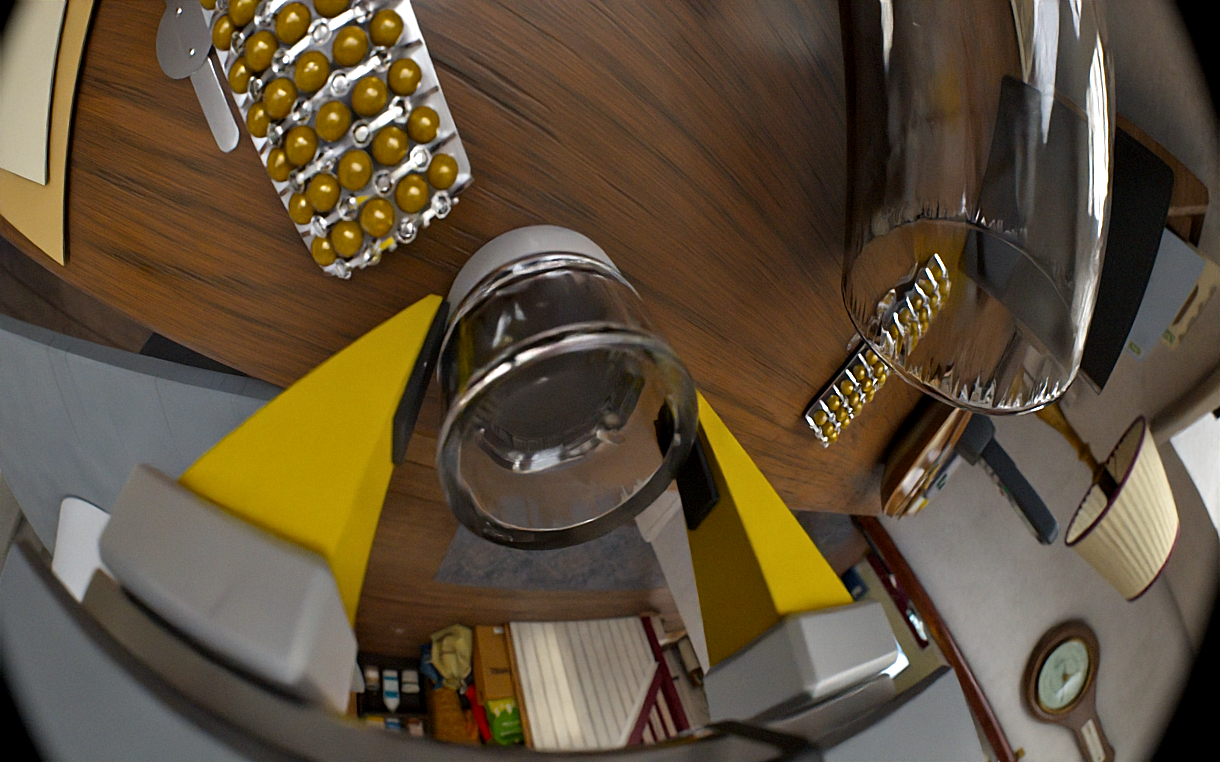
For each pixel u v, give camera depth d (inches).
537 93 2.76
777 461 7.26
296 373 3.24
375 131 2.44
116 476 3.28
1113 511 5.75
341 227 2.35
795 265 4.60
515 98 2.73
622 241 3.71
